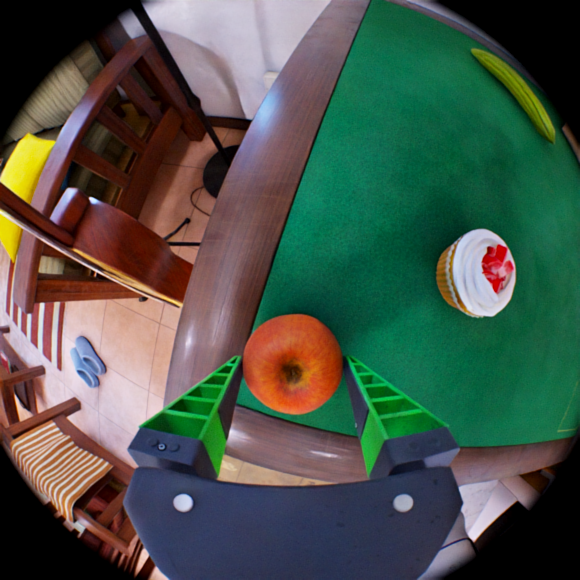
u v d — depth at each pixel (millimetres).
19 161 301
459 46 162
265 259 177
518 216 165
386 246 173
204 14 294
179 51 440
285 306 176
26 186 328
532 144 160
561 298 161
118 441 956
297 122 175
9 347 871
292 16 301
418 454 61
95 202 287
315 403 122
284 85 175
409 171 171
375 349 174
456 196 169
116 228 309
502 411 167
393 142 171
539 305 164
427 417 80
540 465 159
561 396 159
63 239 244
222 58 483
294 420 177
